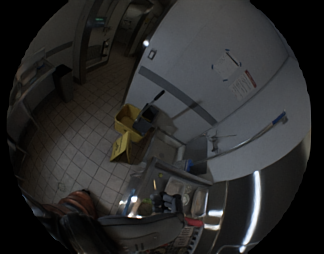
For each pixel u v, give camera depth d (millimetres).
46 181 456
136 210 379
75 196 528
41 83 558
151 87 1181
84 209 426
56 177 622
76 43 775
